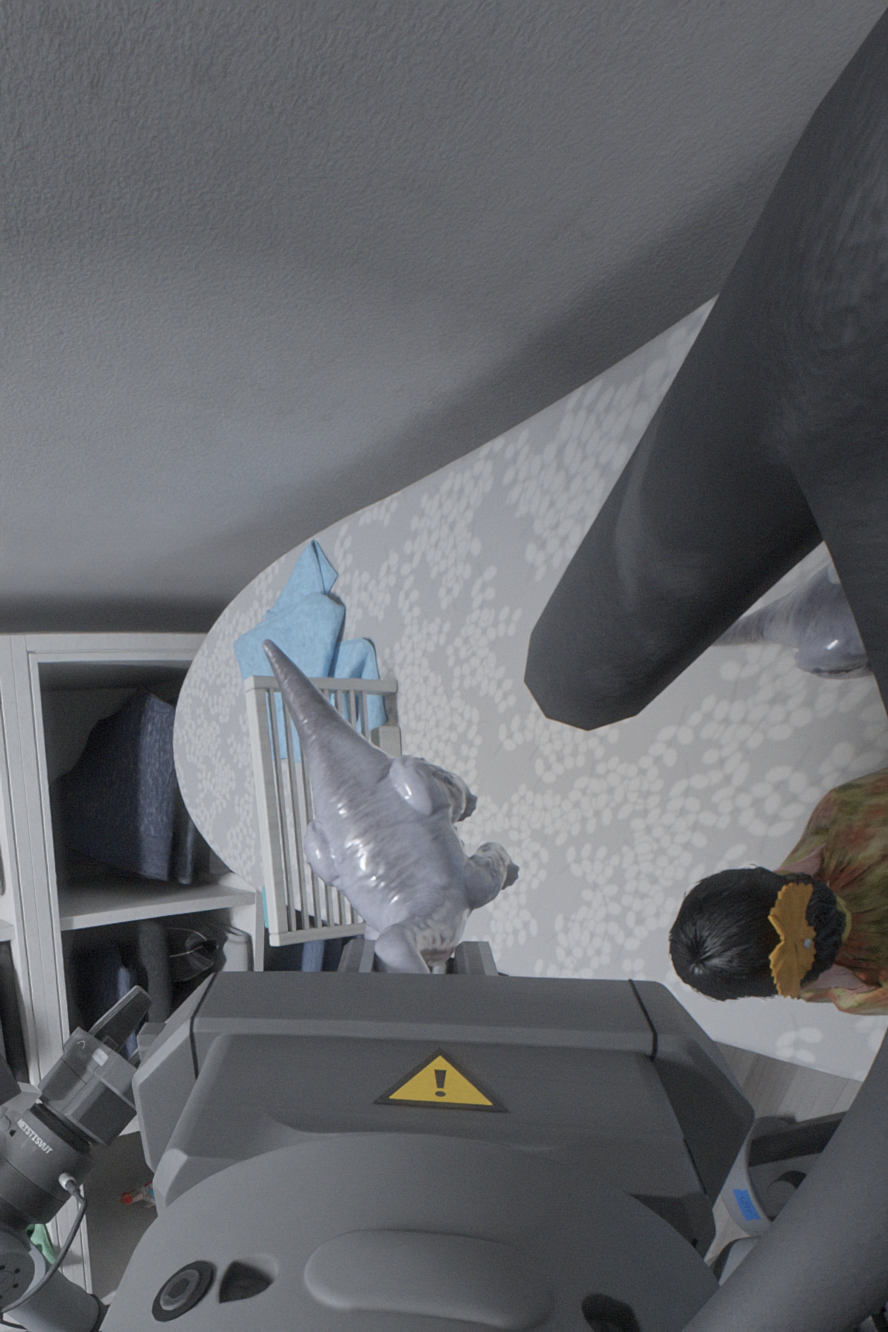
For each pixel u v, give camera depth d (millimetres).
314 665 615
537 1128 105
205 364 395
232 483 558
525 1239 67
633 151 309
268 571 657
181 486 557
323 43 251
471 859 237
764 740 360
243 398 432
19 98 255
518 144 296
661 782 409
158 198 293
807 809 352
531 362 429
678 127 304
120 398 422
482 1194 72
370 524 539
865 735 329
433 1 246
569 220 334
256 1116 120
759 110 305
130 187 288
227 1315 71
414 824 224
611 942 467
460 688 514
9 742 867
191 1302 76
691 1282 70
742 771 372
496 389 452
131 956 1146
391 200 308
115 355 381
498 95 277
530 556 440
